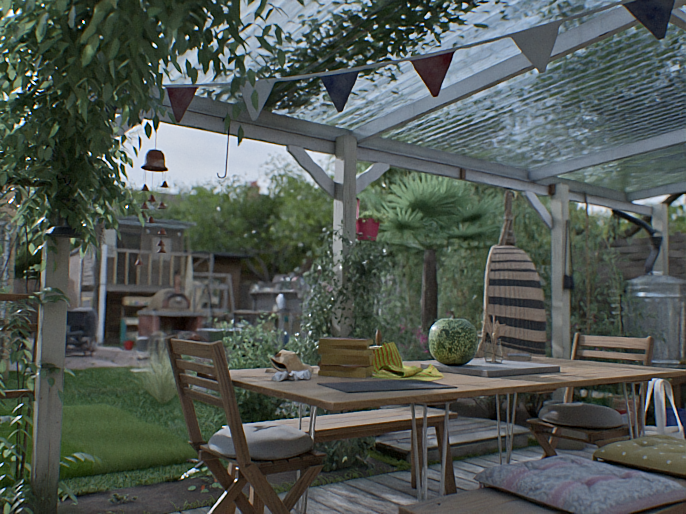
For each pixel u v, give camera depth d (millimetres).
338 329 3981
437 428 3301
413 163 4546
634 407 2643
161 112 2649
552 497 1714
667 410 5085
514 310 4821
